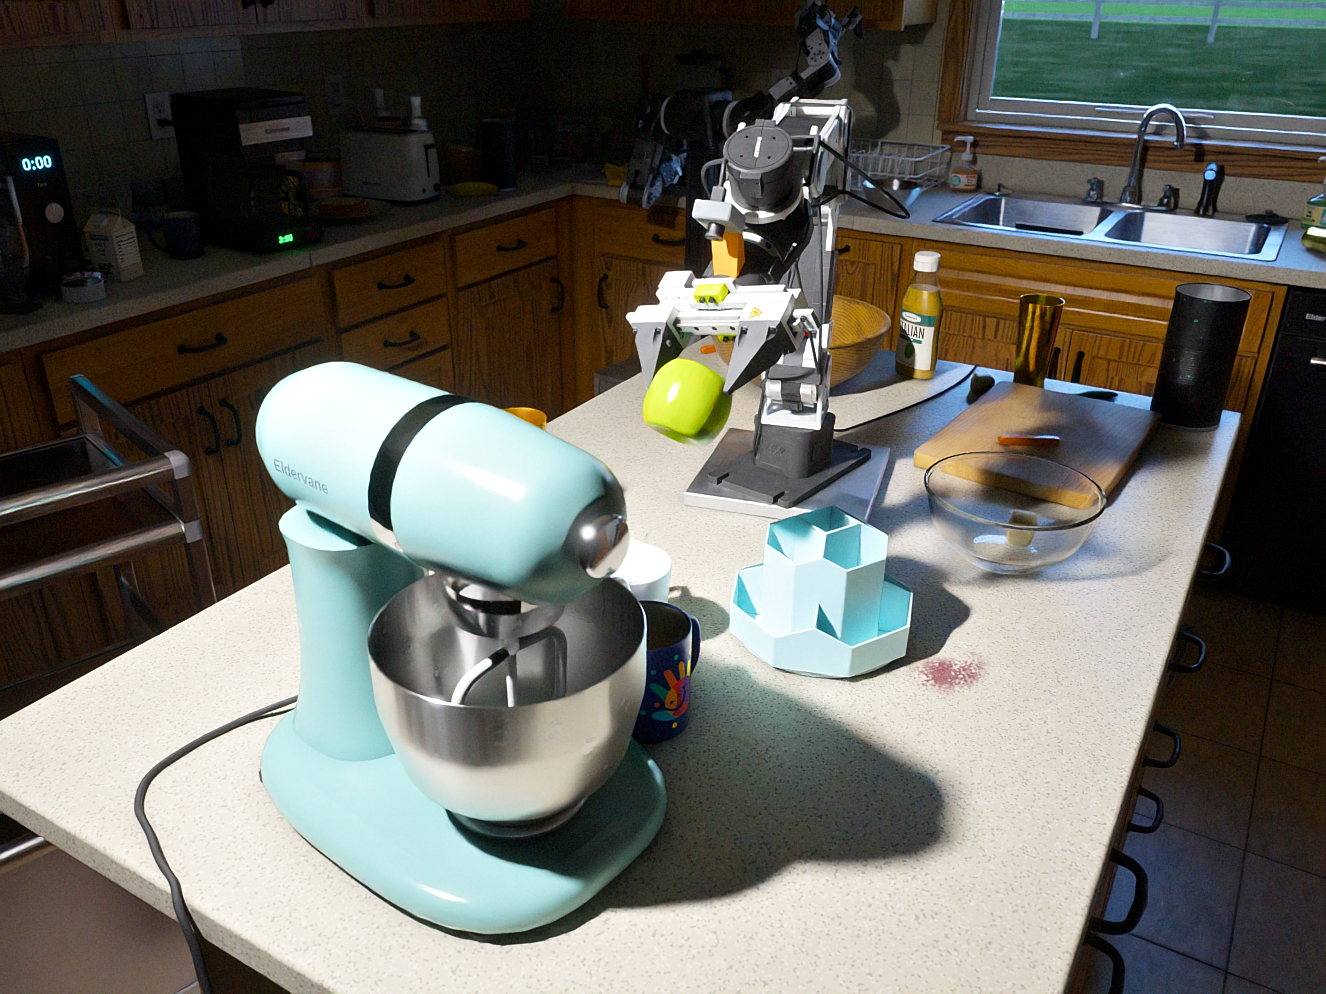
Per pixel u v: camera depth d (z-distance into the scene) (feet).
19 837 4.775
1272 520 9.085
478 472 2.278
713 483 4.631
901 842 2.829
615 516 2.268
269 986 2.817
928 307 5.791
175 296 7.600
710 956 2.500
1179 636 5.454
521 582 2.252
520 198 10.628
